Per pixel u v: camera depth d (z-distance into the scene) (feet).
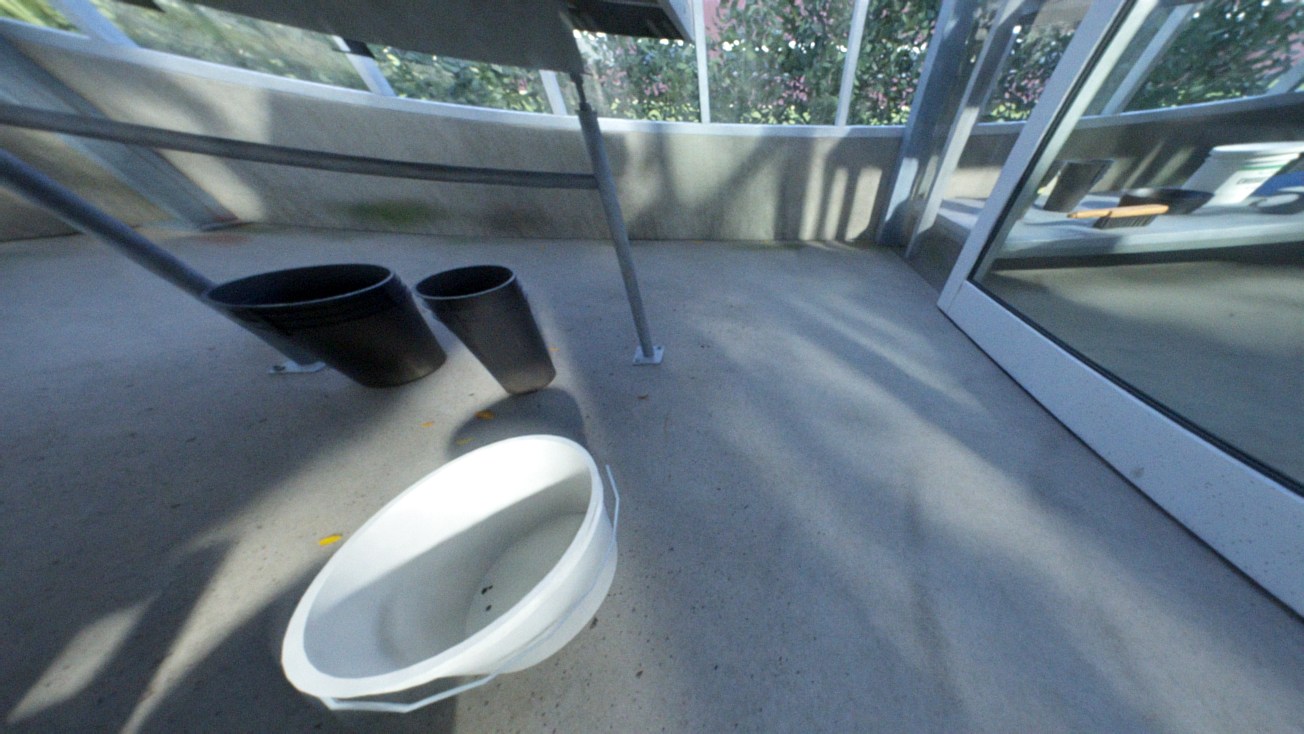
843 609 1.569
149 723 1.419
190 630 1.593
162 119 4.417
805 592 1.615
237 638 1.557
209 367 2.798
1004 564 1.750
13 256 3.928
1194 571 1.804
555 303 3.734
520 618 1.075
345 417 2.421
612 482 1.506
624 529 1.824
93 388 2.629
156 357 2.875
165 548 1.835
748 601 1.581
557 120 4.394
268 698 1.422
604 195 2.091
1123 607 1.656
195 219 4.742
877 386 2.778
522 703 1.348
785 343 3.237
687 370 2.884
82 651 1.585
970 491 2.055
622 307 3.706
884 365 3.002
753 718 1.311
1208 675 1.521
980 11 3.837
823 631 1.506
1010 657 1.483
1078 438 2.410
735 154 4.719
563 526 1.812
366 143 4.491
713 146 4.639
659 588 1.615
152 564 1.788
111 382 2.672
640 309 2.665
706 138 4.575
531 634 1.198
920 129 4.485
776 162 4.820
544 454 1.570
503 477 1.570
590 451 2.212
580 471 1.589
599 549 1.406
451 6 1.590
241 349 2.968
